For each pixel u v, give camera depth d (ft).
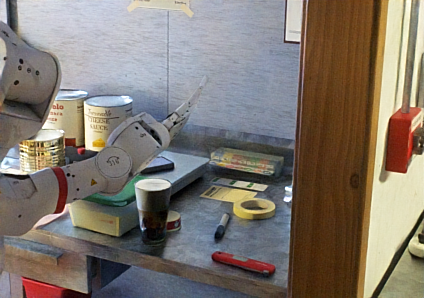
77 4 8.618
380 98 4.841
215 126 8.241
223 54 7.980
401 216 6.118
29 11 8.937
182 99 8.335
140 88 8.536
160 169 7.262
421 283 5.554
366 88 4.485
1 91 4.408
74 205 6.356
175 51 8.221
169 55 8.266
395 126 5.154
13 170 7.696
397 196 5.840
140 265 5.988
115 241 6.150
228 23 7.865
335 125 4.627
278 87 7.803
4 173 5.104
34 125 4.704
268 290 5.531
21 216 4.908
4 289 10.156
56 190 5.044
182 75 8.259
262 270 5.625
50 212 5.110
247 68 7.901
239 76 7.964
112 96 8.388
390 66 4.968
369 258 5.242
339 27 4.461
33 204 4.956
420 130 5.273
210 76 8.113
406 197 6.199
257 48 7.795
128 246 6.065
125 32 8.435
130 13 8.345
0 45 4.443
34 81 4.568
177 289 9.018
